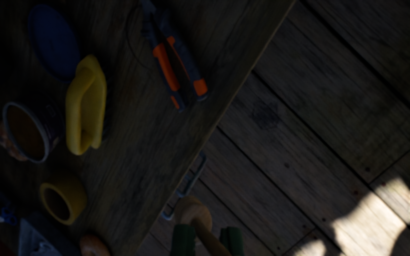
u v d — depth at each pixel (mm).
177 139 635
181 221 213
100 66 631
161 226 2287
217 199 1948
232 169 1803
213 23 504
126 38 587
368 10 1213
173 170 675
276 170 1680
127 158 722
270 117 1570
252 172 1752
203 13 504
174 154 655
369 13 1216
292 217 1761
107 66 635
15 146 846
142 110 643
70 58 664
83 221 912
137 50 588
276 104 1528
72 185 821
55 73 702
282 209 1768
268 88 1515
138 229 815
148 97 623
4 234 1182
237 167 1782
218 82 543
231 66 521
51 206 863
